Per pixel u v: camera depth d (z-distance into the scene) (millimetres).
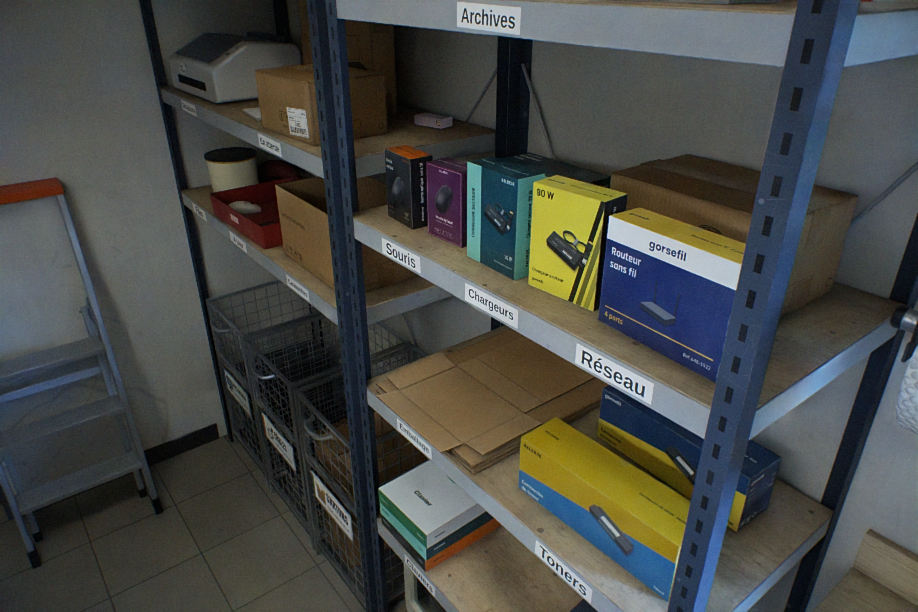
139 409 2620
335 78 1229
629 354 865
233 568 2263
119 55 2136
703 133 1201
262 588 2190
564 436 1185
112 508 2515
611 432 1337
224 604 2135
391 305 1589
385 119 1556
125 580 2219
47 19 1986
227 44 1944
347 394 1631
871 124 979
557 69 1433
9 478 2406
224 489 2606
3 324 2211
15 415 2340
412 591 1838
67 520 2461
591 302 969
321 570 2255
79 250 2174
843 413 1141
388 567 2192
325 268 1631
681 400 790
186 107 2017
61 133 2115
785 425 1237
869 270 1040
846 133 1010
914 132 939
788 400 811
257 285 2662
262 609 2118
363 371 1513
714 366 798
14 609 2119
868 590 1139
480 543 1656
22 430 2201
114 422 2575
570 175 1288
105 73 2130
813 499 1210
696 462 1171
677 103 1225
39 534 2313
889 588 1139
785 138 601
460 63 1684
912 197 964
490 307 1047
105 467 2377
